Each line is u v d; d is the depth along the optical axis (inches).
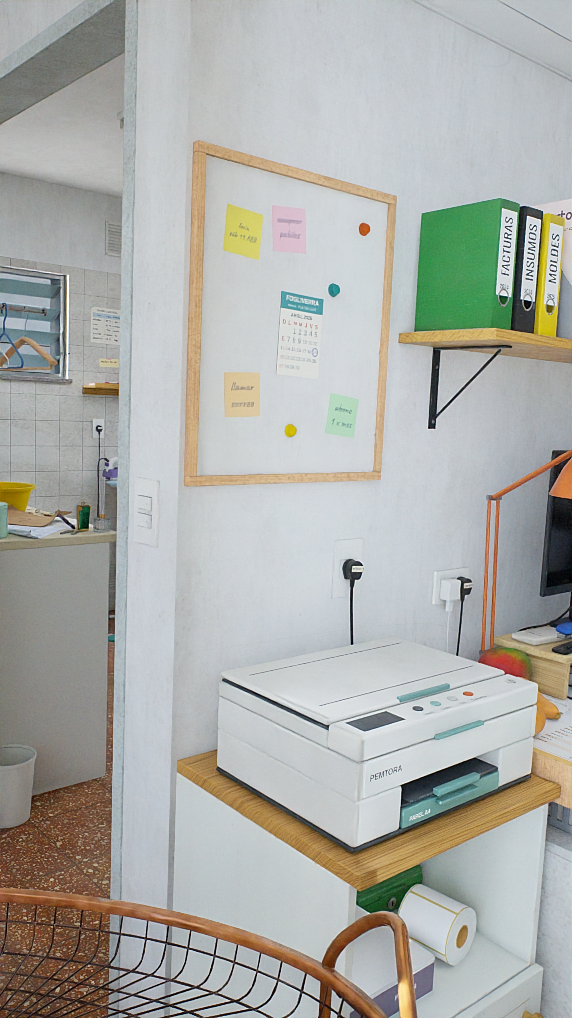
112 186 190.74
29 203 187.41
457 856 62.57
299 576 63.59
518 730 55.04
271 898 50.22
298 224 58.84
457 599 74.19
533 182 75.81
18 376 189.72
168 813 58.64
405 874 63.70
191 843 56.71
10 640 108.18
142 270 57.70
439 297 65.12
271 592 62.01
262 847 50.65
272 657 62.87
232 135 54.94
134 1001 63.81
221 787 53.81
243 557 59.91
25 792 104.95
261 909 51.04
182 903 57.97
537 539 83.35
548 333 66.22
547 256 64.84
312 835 48.28
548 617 86.40
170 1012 59.95
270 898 50.30
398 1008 52.83
